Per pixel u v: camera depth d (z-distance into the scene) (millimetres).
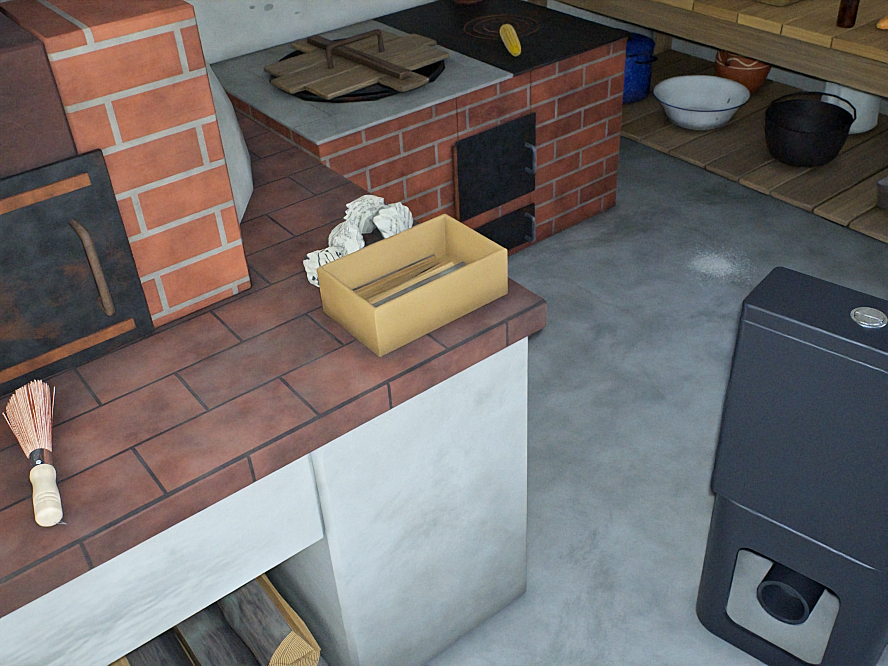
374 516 1542
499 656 1885
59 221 1317
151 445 1286
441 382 1494
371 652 1724
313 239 1736
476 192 2903
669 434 2399
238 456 1259
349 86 2673
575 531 2147
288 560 1788
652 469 2299
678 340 2727
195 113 1388
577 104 3032
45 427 1275
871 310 1408
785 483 1574
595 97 3073
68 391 1394
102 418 1339
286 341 1473
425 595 1753
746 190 3468
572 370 2636
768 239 3171
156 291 1484
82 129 1291
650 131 3431
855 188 2994
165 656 1727
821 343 1391
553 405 2516
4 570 1114
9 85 1204
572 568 2060
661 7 3069
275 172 1980
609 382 2584
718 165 3172
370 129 2543
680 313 2839
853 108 3056
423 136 2675
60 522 1175
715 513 1758
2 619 1155
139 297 1456
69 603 1211
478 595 1880
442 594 1790
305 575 1728
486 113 2792
